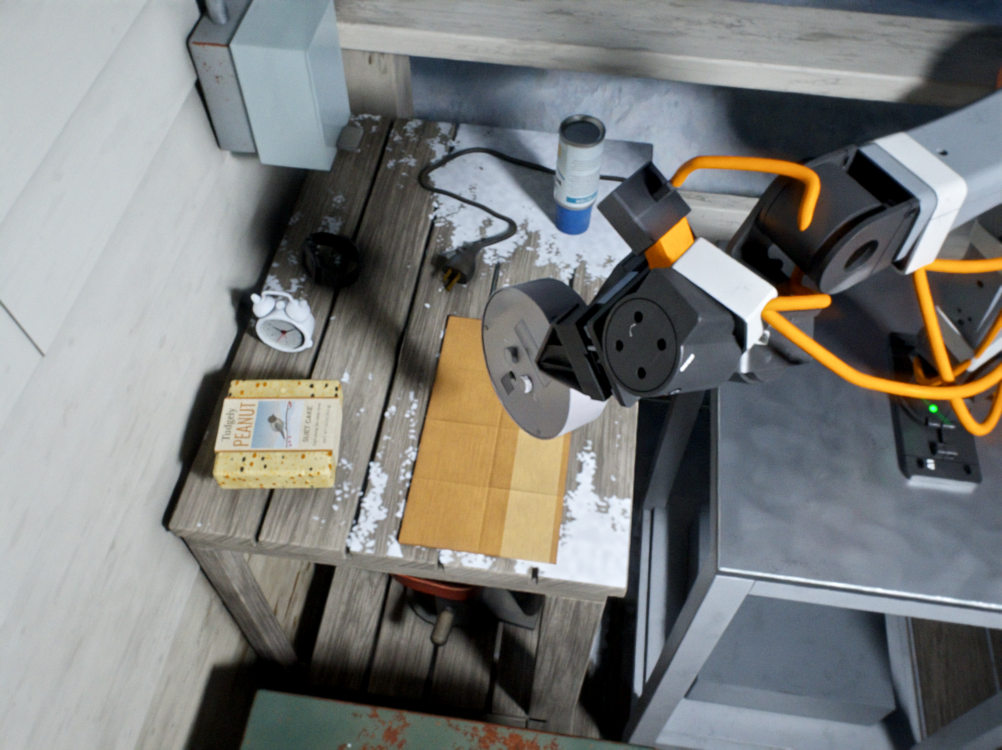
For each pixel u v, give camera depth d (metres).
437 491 0.899
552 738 0.951
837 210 0.490
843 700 1.304
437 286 1.065
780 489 0.899
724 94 1.642
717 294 0.491
